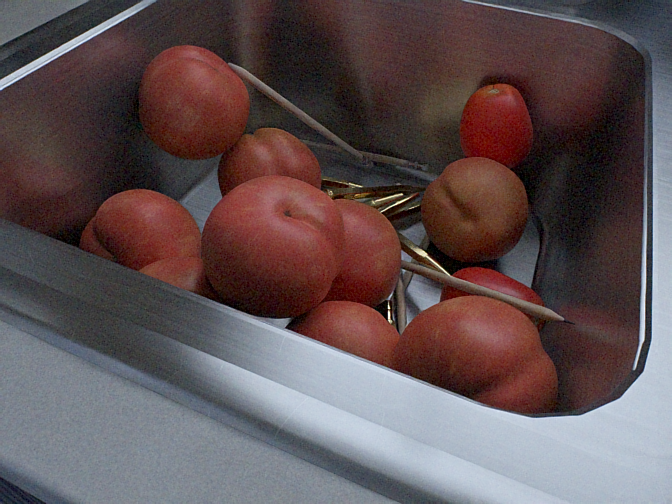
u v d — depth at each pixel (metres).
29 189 0.329
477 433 0.156
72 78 0.337
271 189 0.283
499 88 0.406
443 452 0.152
